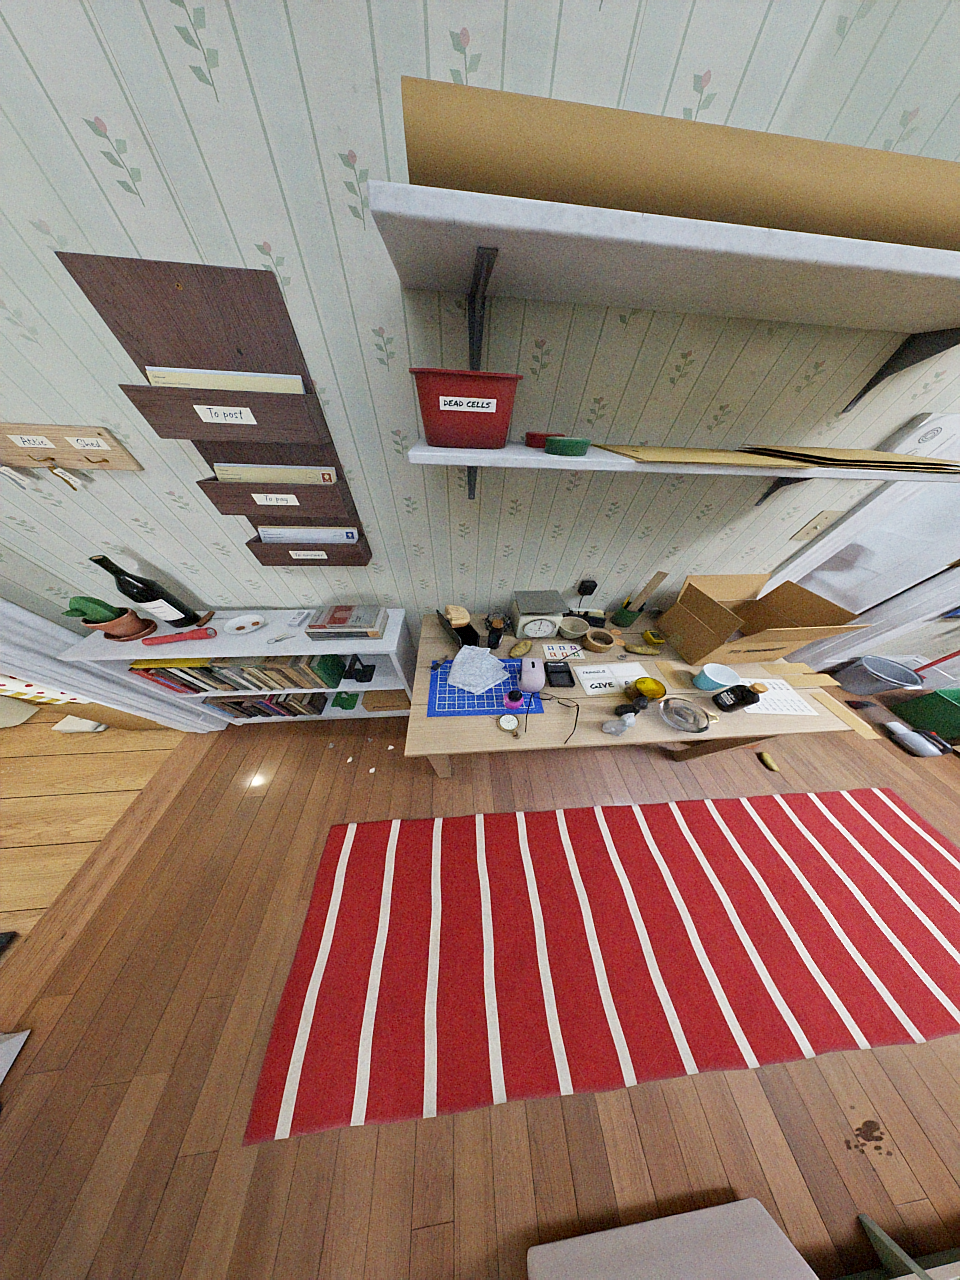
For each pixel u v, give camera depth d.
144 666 0.854
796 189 0.264
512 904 0.897
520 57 0.289
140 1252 0.519
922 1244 0.551
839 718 0.743
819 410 0.577
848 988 0.794
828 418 0.590
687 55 0.294
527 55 0.289
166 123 0.305
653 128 0.239
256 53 0.280
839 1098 0.666
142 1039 0.687
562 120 0.232
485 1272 0.518
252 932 0.830
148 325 0.417
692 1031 0.727
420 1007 0.738
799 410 0.574
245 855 0.966
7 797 1.069
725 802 1.161
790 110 0.321
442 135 0.232
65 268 0.372
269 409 0.463
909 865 1.022
